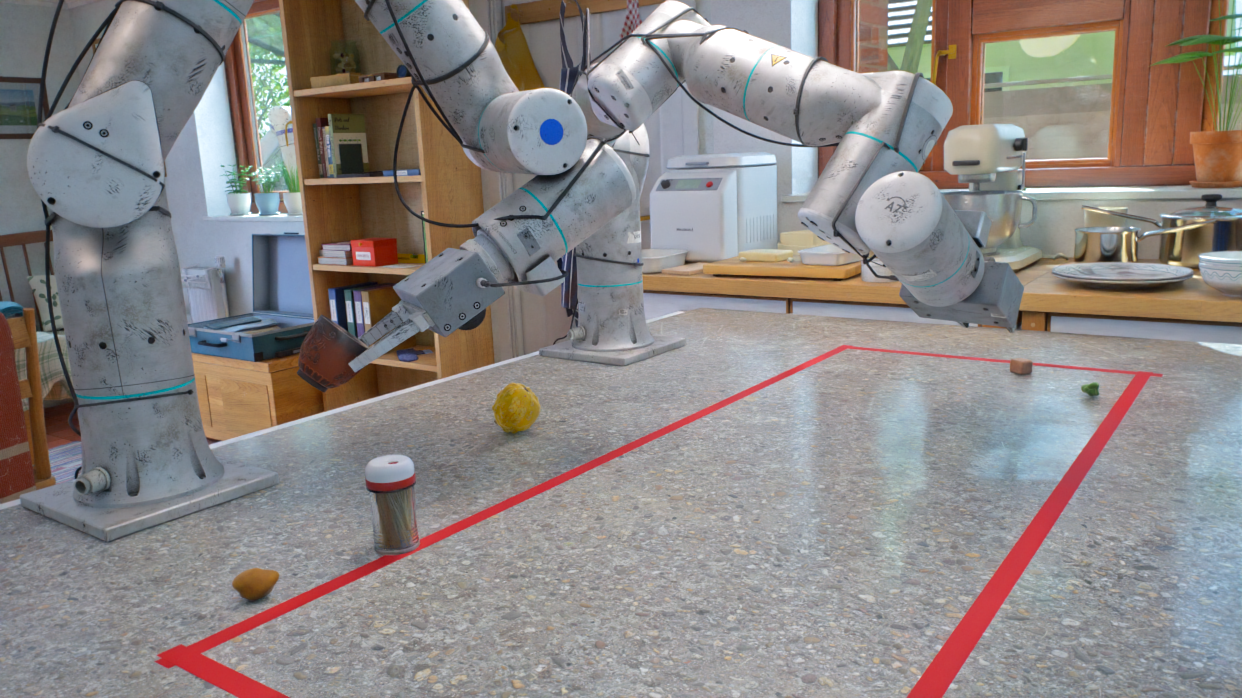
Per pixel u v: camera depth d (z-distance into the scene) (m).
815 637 0.728
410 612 0.797
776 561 0.865
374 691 0.680
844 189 1.120
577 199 1.131
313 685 0.691
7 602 0.850
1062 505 0.967
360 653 0.734
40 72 4.978
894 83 1.125
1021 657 0.688
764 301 2.299
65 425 4.753
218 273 4.619
